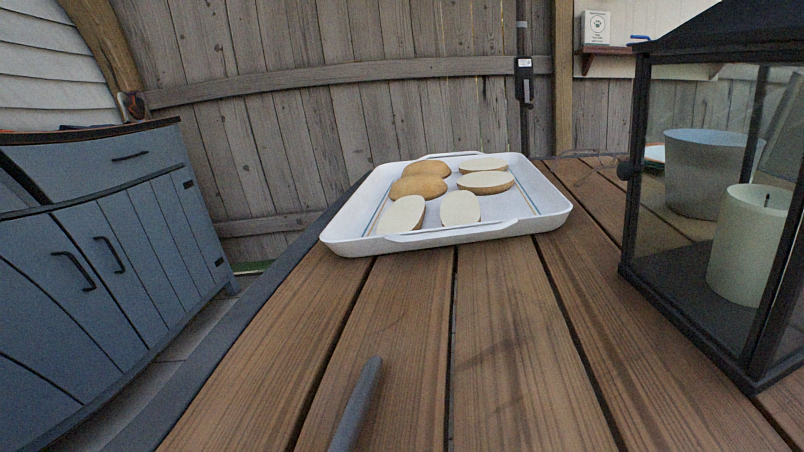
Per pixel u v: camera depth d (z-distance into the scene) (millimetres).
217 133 1344
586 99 1749
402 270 324
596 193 540
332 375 200
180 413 157
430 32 1442
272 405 173
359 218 435
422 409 181
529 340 235
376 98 1494
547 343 232
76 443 685
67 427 643
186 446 139
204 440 144
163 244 981
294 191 1556
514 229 380
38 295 612
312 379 195
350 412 159
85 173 715
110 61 1023
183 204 1098
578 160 760
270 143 1438
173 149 1050
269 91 1350
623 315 260
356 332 240
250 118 1369
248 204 1513
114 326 755
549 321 254
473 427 172
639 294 285
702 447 157
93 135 740
